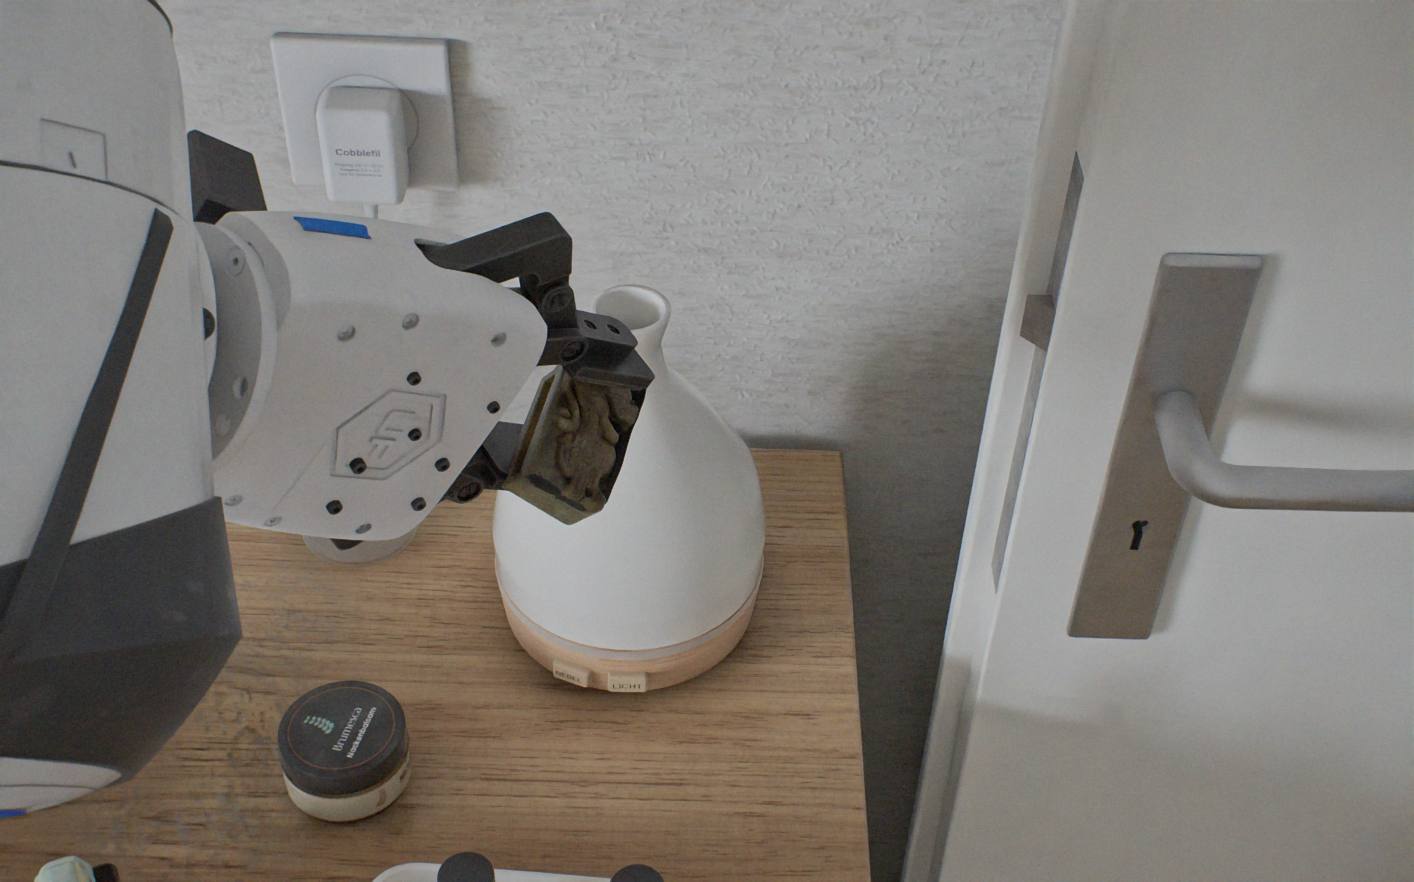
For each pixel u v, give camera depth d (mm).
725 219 903
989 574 842
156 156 345
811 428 1001
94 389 317
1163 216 672
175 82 362
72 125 327
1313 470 687
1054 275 711
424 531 924
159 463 327
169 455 331
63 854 769
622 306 775
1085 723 881
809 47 835
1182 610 823
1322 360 720
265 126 869
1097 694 866
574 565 787
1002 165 879
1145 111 641
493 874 692
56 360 314
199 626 326
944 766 948
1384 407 737
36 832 777
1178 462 695
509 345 536
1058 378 728
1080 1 640
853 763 819
